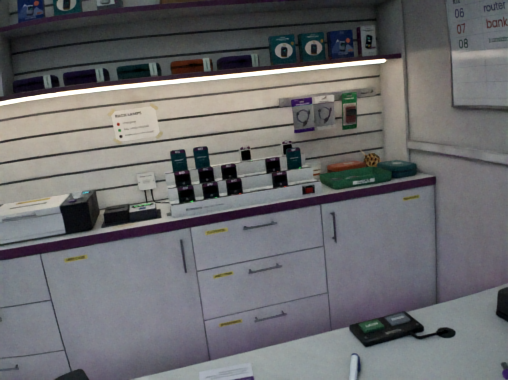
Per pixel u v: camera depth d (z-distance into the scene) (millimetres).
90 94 2052
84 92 2044
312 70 2297
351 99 2266
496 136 1663
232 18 2147
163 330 1903
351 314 2128
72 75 1841
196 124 2200
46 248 1710
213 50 2153
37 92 1796
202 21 2115
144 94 2112
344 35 2124
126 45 2051
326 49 2294
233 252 1916
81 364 1840
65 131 2065
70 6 1823
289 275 2005
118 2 1850
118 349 1869
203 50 2142
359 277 2100
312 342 792
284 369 723
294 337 2073
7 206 1877
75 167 2097
